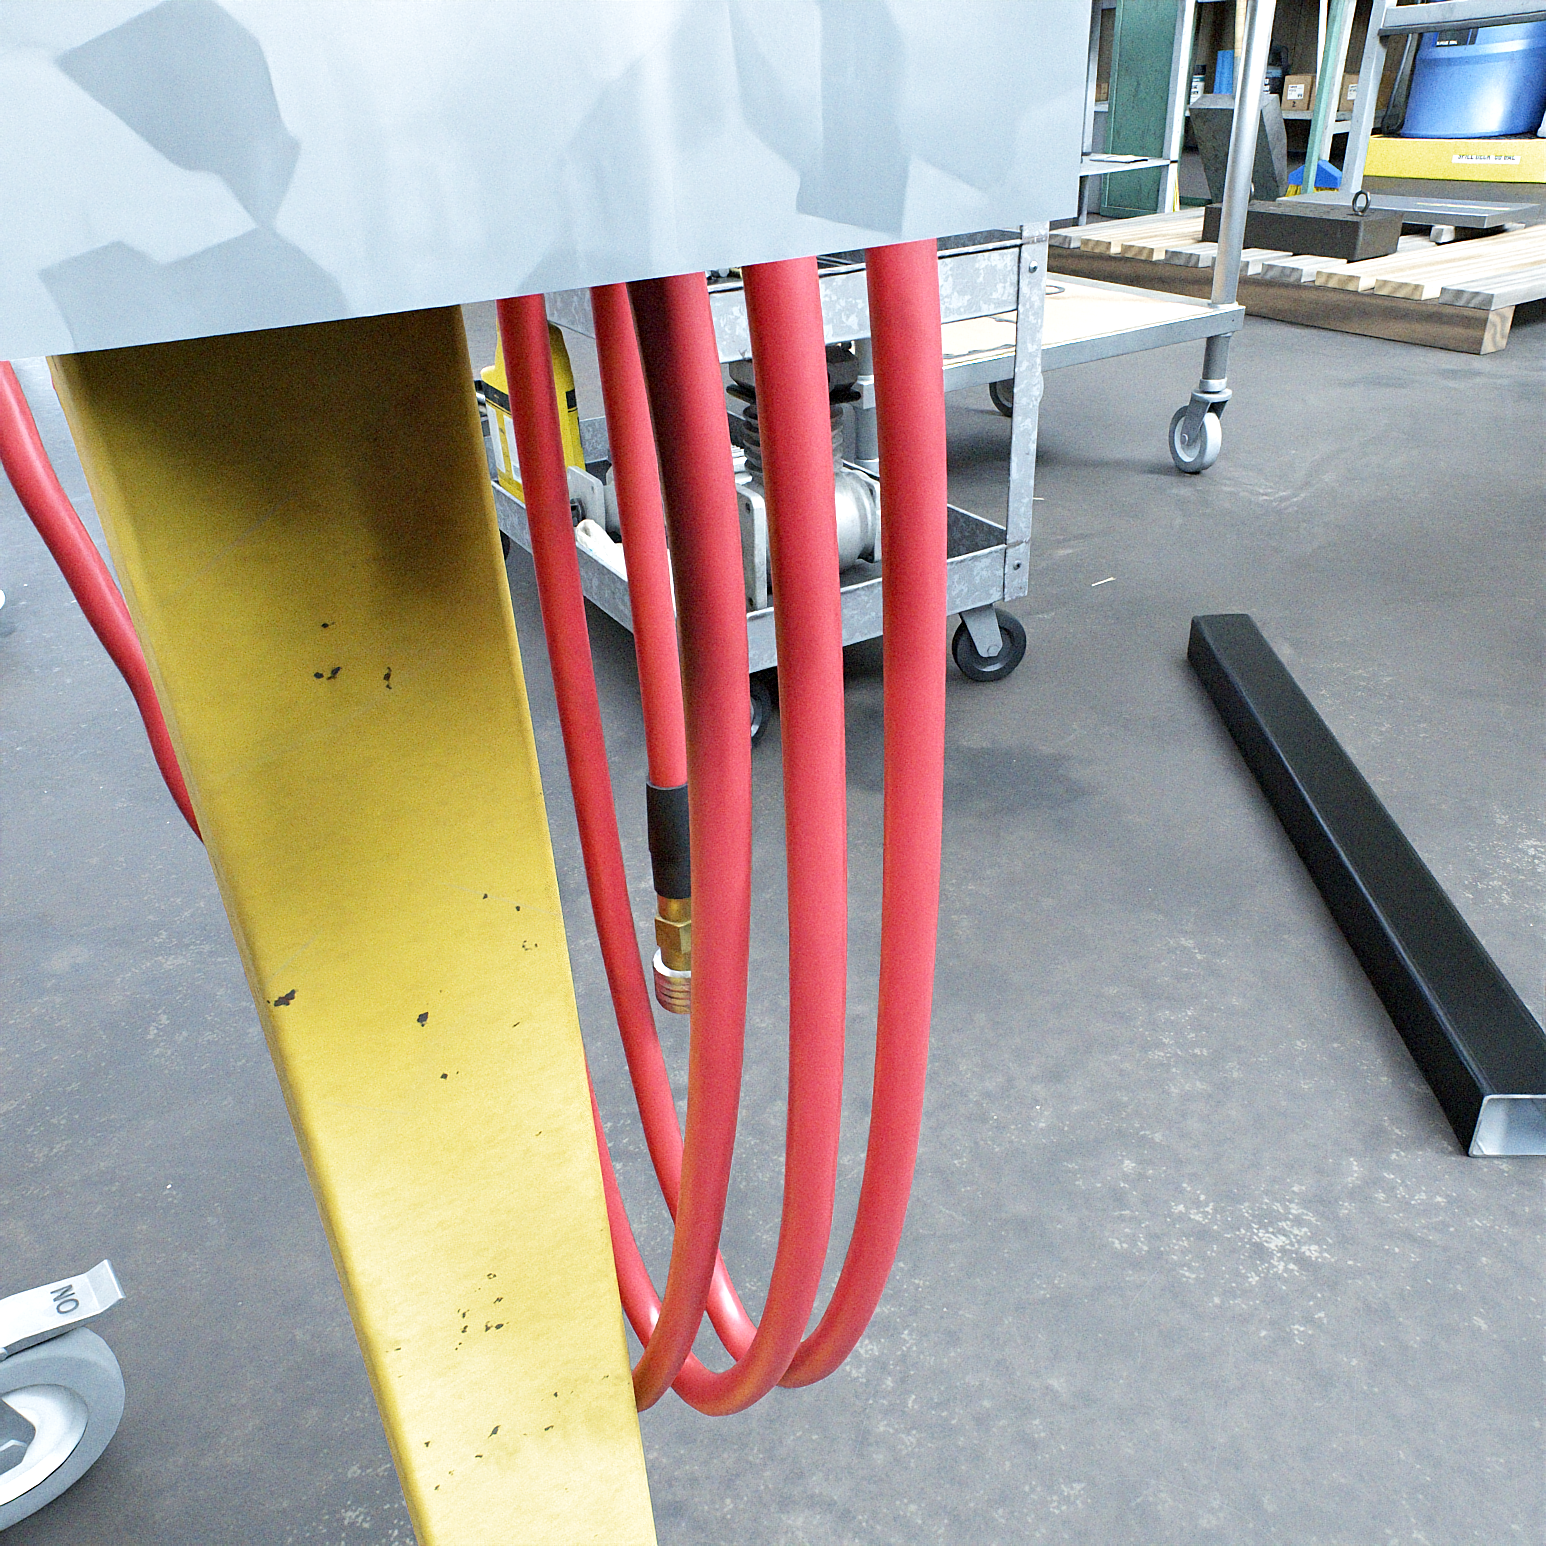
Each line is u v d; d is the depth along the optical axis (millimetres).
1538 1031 1041
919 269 272
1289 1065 1110
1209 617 1762
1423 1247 946
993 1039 1151
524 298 412
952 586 1623
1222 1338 889
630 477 442
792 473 277
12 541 2452
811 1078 362
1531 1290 913
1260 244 3794
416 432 293
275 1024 339
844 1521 793
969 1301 921
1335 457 2543
